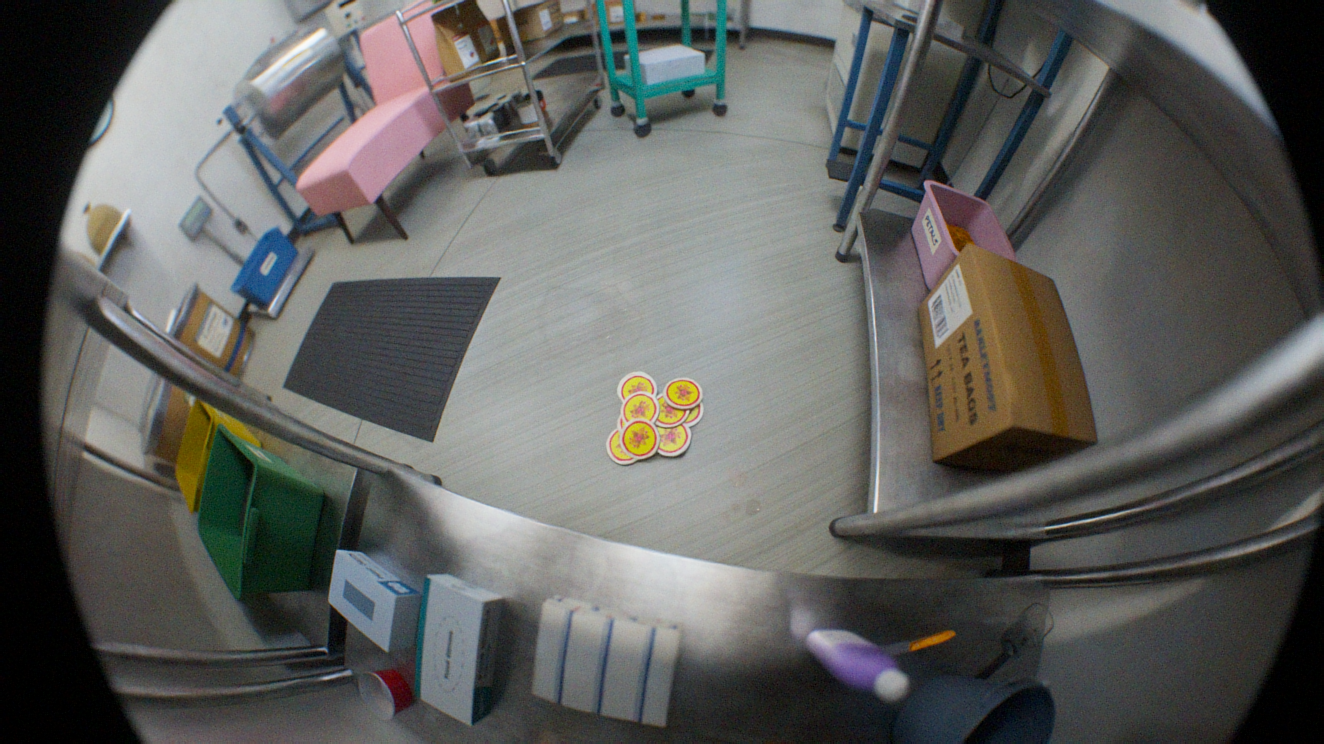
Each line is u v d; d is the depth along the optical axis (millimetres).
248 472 502
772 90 1530
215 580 311
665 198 1129
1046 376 387
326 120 1219
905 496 545
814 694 428
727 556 707
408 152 980
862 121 1058
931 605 466
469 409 854
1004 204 751
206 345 711
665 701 392
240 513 455
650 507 752
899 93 497
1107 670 210
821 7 1698
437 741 372
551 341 921
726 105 1336
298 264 1152
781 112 1405
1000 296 444
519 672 451
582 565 526
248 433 594
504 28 852
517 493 768
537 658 416
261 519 367
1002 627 425
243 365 980
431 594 442
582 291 981
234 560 337
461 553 530
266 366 983
